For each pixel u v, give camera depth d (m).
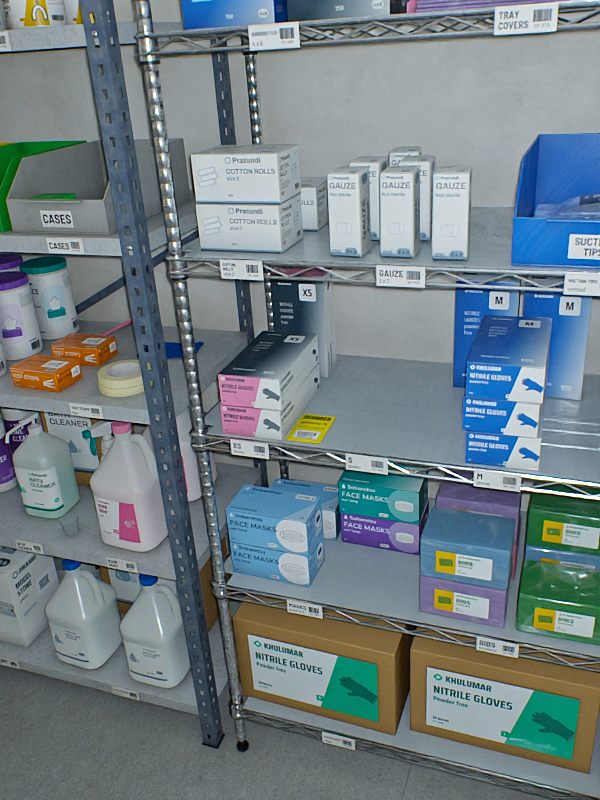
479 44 1.456
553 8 0.970
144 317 1.401
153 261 1.886
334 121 1.613
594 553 1.504
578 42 1.399
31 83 1.818
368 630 1.670
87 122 1.812
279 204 1.264
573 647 1.417
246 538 1.621
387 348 1.800
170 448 1.520
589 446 1.347
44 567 2.113
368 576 1.639
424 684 1.642
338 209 1.219
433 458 1.342
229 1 1.147
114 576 2.116
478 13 1.005
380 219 1.209
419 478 1.669
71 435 1.947
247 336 1.839
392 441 1.407
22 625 2.051
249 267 1.279
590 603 1.389
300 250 1.314
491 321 1.402
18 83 1.830
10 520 1.887
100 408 1.537
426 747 1.676
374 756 1.846
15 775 1.859
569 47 1.407
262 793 1.774
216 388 2.023
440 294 1.698
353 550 1.725
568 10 1.076
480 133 1.524
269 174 1.247
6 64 1.819
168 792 1.791
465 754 1.654
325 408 1.549
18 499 1.975
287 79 1.608
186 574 1.662
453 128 1.537
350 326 1.809
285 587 1.623
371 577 1.635
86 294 2.035
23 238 1.421
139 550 1.727
